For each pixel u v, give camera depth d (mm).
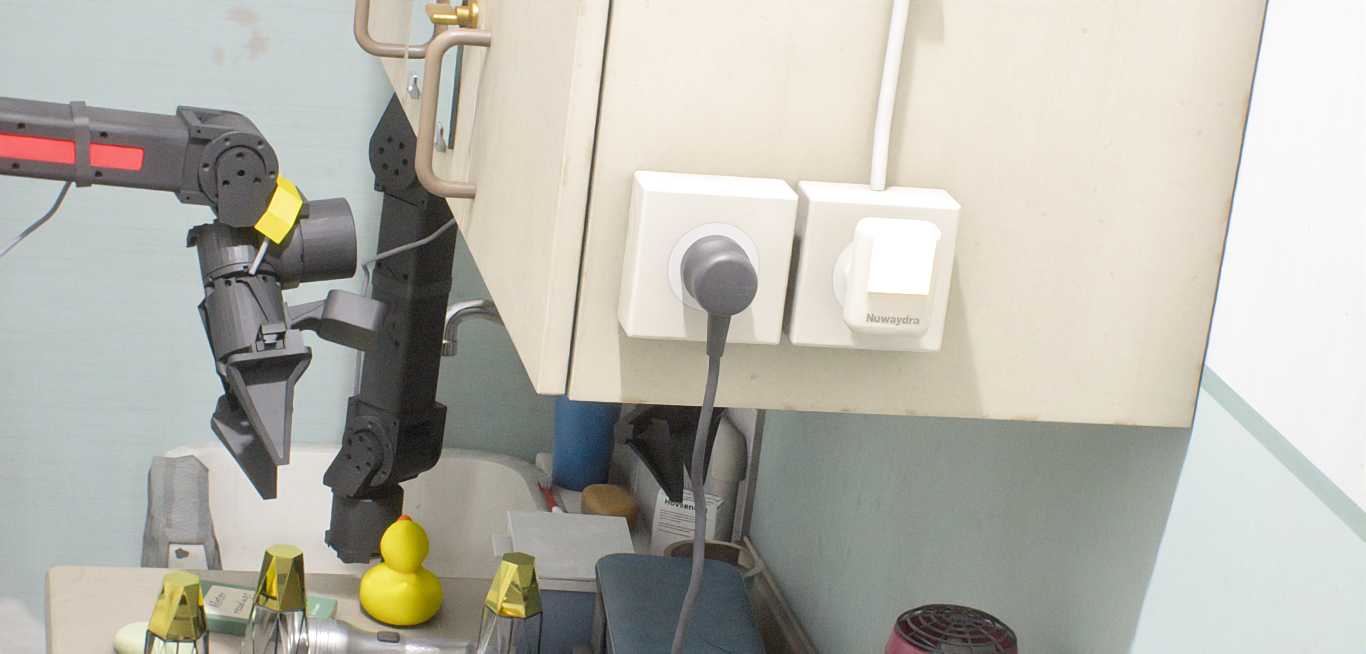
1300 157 1681
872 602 2399
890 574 2357
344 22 3129
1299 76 1687
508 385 3285
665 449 2524
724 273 1641
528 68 1790
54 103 2335
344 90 3151
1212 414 1777
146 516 3129
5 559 3233
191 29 3100
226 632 2551
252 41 3117
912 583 2303
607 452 3182
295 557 2393
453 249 2658
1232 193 1767
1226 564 1748
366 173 3182
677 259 1670
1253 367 1727
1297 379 1670
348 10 3126
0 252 2350
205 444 3186
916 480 2306
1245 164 1751
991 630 1927
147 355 3196
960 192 1728
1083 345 1772
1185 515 1808
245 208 2352
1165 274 1768
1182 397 1795
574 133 1674
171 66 3108
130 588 2617
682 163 1690
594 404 3151
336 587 2670
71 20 3074
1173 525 1825
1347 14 1633
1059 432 2018
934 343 1715
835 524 2507
